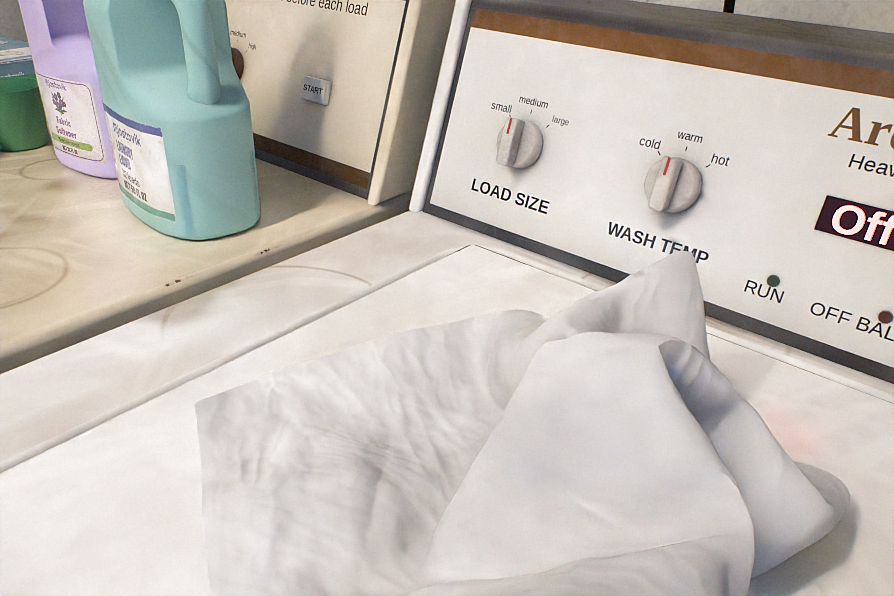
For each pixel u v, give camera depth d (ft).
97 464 1.151
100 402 1.292
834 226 1.466
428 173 2.075
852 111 1.434
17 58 2.651
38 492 1.094
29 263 1.746
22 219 1.968
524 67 1.872
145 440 1.204
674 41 1.635
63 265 1.743
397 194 2.190
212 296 1.637
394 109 2.066
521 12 1.867
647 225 1.705
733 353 1.499
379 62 2.107
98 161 2.212
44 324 1.511
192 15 1.638
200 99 1.731
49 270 1.718
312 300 1.637
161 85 1.750
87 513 1.061
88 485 1.110
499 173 1.942
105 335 1.482
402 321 1.565
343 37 2.185
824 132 1.467
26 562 0.982
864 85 1.419
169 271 1.735
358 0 2.138
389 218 2.200
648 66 1.675
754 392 1.382
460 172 2.019
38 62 2.163
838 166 1.456
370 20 2.115
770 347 1.531
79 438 1.203
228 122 1.775
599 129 1.760
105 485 1.112
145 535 1.029
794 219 1.513
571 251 1.830
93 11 1.730
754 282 1.570
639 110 1.696
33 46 2.146
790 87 1.499
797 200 1.507
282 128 2.381
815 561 1.030
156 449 1.186
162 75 1.776
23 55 2.694
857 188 1.439
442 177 2.058
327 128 2.255
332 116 2.238
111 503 1.080
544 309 1.632
